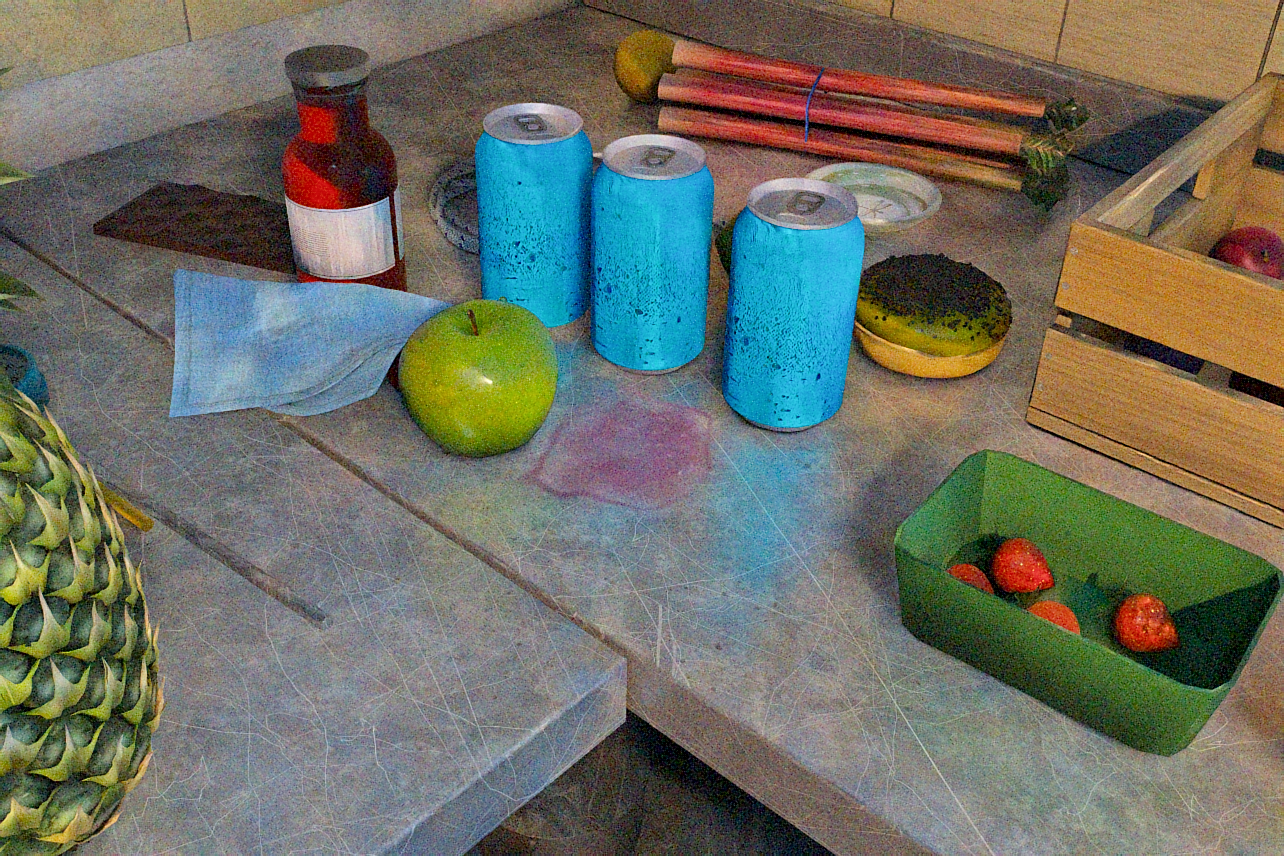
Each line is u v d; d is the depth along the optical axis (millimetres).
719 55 982
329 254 722
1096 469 654
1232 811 478
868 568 586
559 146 687
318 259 726
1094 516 561
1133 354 635
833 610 563
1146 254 602
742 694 520
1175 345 612
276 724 501
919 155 930
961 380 720
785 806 511
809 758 494
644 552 592
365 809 469
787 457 656
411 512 622
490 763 489
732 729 513
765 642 545
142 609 442
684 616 557
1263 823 473
